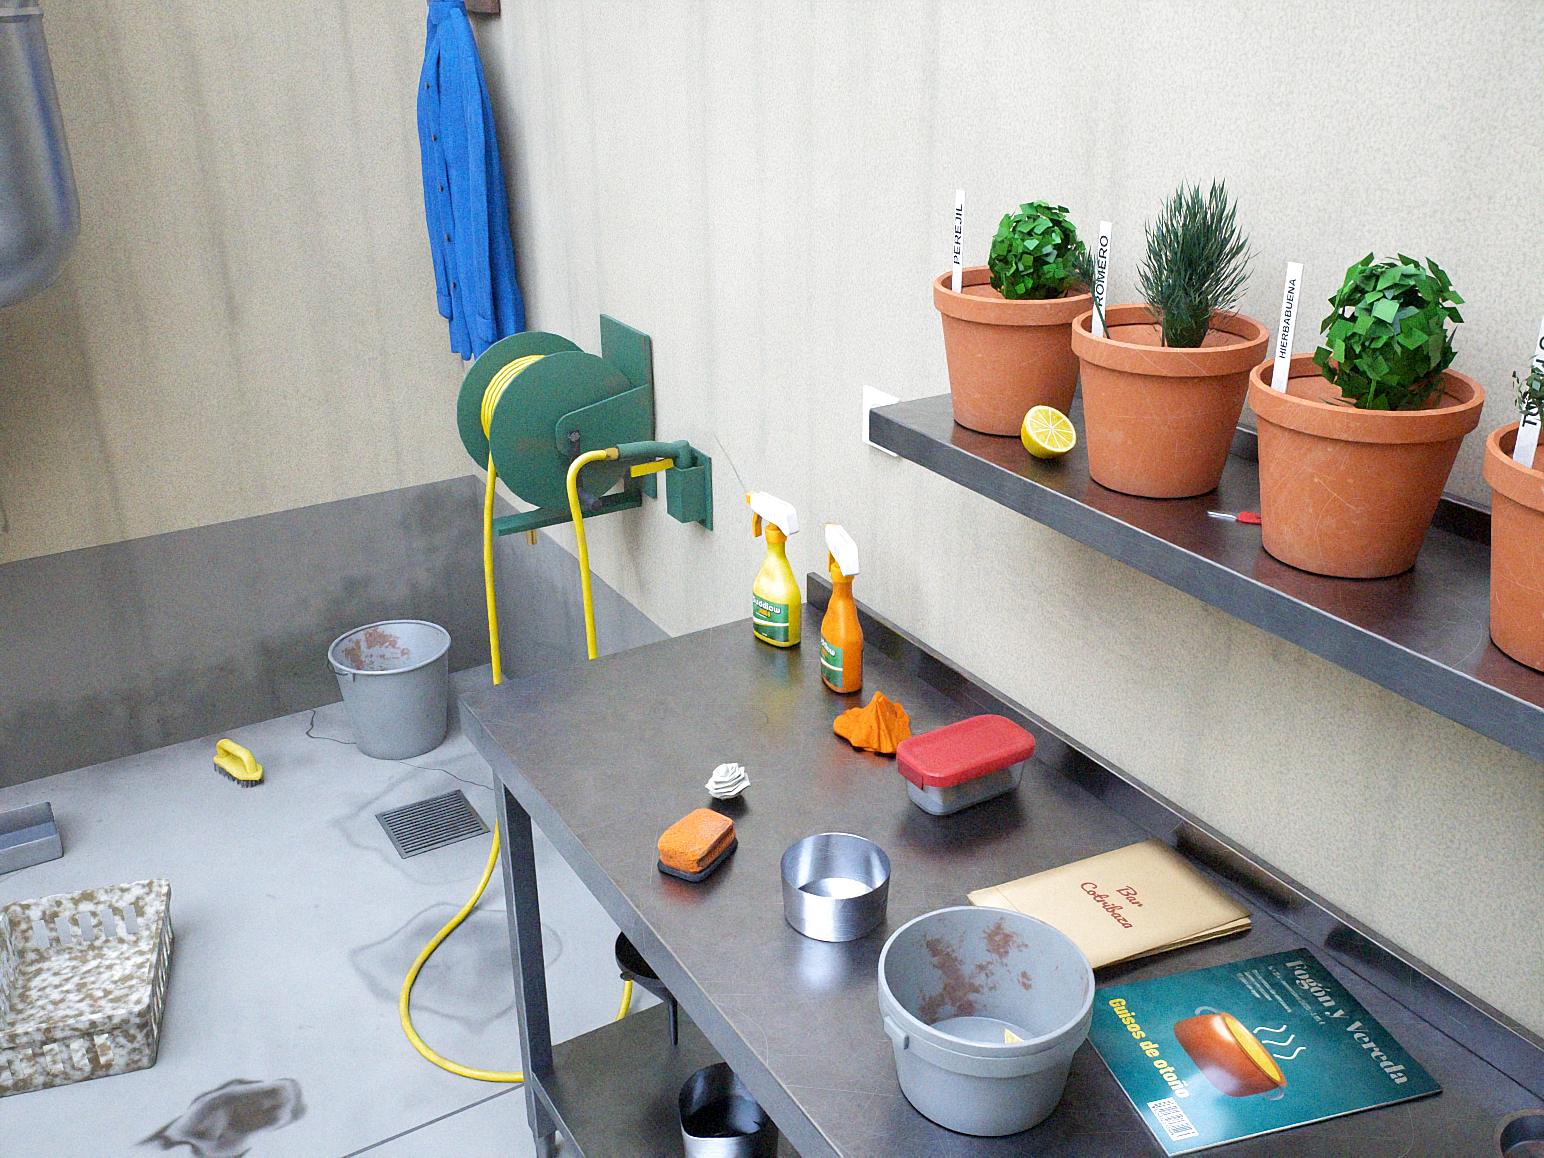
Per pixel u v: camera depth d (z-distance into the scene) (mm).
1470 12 1192
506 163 3103
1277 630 1186
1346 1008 1436
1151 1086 1340
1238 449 1476
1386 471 1140
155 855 3169
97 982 2782
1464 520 1272
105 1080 2550
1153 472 1355
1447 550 1251
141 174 3132
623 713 1997
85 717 3468
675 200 2469
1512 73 1173
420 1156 2383
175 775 3470
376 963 2829
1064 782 1827
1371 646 1109
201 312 3291
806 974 1494
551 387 2605
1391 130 1276
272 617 3621
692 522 2678
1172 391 1308
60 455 3242
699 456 2577
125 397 3270
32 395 3171
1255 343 1304
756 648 2175
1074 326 1367
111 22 3008
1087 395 1377
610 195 2689
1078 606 1782
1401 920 1456
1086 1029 1277
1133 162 1545
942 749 1779
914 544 2065
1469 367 1260
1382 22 1262
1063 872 1631
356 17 3246
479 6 2977
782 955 1522
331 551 3641
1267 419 1175
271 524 3538
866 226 1997
